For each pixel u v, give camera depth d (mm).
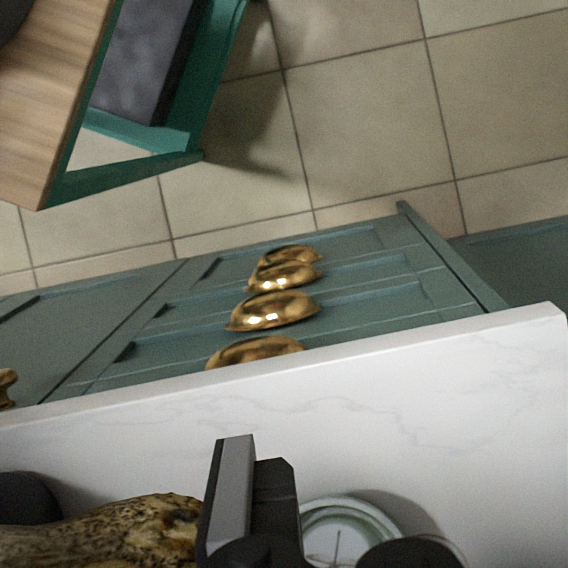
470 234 1221
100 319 822
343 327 586
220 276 933
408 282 690
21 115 560
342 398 403
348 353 409
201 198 1316
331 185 1310
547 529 404
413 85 1299
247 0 1172
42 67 558
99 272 1327
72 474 408
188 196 1317
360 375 402
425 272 715
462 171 1304
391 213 1310
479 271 957
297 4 1297
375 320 587
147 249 1323
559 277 874
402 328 551
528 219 1305
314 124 1306
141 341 694
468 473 403
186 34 1083
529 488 403
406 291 685
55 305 1019
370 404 403
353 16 1296
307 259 894
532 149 1300
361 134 1305
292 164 1310
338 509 394
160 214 1319
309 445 405
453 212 1308
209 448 406
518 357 400
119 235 1323
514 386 401
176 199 1317
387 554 72
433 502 405
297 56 1301
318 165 1309
